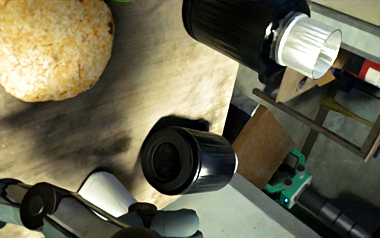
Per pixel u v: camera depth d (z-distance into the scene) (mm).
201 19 207
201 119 304
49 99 171
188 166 235
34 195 106
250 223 354
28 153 191
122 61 208
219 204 371
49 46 156
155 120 262
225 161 274
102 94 210
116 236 88
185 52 246
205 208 364
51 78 166
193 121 303
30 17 142
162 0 205
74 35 163
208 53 267
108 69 203
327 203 2606
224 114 339
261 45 180
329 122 3271
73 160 221
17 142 182
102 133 228
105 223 97
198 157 240
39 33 149
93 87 202
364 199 3224
